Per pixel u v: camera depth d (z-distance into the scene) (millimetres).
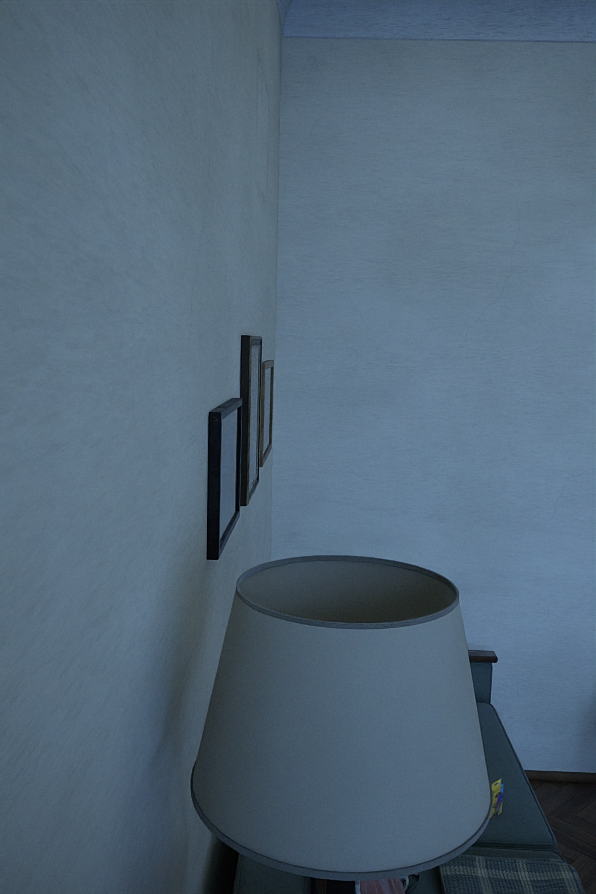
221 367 1559
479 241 3134
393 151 3101
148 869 997
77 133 632
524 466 3239
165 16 948
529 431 3221
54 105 578
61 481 619
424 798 850
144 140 860
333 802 831
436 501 3268
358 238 3147
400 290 3167
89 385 685
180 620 1176
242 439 1927
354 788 832
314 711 842
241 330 1910
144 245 875
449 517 3275
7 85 494
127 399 819
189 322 1178
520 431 3222
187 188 1129
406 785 842
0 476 501
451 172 3105
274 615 874
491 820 2352
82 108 643
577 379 3190
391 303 3174
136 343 851
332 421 3240
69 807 664
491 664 3178
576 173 3091
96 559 722
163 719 1067
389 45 3053
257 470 2232
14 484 524
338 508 3284
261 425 2415
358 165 3112
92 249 682
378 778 835
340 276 3167
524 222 3120
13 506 523
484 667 3173
